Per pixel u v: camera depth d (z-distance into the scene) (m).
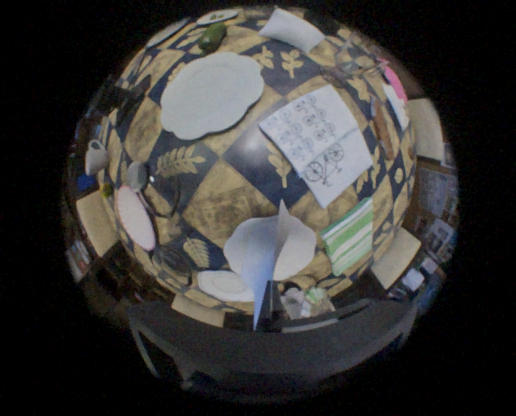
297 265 0.257
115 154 0.137
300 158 0.166
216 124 0.145
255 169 0.190
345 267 0.285
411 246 0.180
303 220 0.228
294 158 0.166
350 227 0.223
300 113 0.141
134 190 0.158
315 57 0.087
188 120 0.140
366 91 0.105
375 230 0.258
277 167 0.190
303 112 0.140
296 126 0.152
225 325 0.372
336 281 0.346
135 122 0.121
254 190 0.203
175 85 0.100
